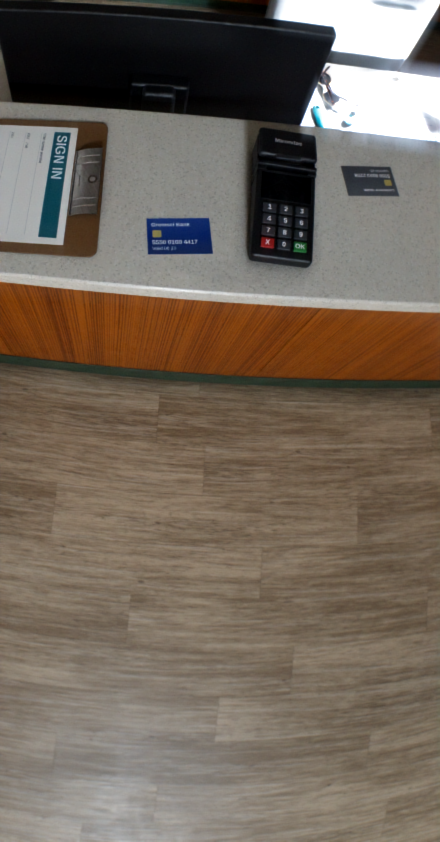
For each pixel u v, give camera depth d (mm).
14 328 1326
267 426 1539
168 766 976
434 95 1297
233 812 871
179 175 770
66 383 1617
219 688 1113
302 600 1246
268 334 1193
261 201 703
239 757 983
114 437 1527
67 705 1087
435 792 814
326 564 1301
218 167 778
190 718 1063
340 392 1590
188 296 686
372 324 1099
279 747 992
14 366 1644
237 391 1602
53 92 955
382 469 1448
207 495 1430
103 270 689
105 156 786
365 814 811
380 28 1299
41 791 922
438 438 1488
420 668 1086
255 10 2599
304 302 674
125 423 1550
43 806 892
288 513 1392
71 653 1176
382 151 798
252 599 1257
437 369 1398
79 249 701
